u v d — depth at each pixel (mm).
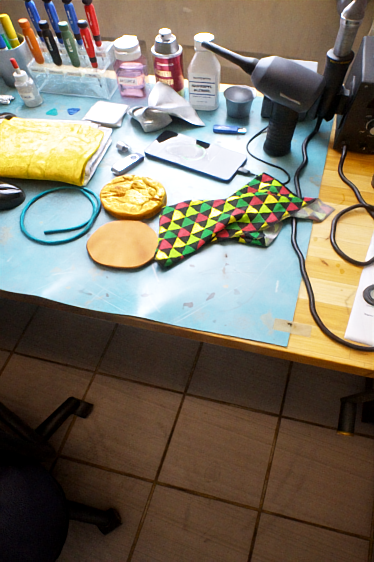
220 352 1286
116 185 596
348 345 473
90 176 630
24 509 655
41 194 611
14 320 1363
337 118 673
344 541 1009
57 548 654
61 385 1241
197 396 1216
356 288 520
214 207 570
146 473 1105
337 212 587
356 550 998
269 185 599
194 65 634
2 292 541
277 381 1232
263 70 512
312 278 529
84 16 882
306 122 693
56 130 641
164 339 1314
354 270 534
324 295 516
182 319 499
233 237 556
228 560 995
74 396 1223
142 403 1207
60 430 1170
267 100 566
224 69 930
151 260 547
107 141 670
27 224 586
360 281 525
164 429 1166
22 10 903
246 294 516
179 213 569
